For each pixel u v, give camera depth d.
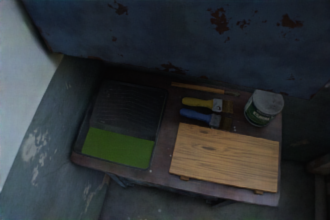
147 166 0.867
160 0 0.395
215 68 0.524
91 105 0.934
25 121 0.613
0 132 0.519
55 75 0.721
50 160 0.780
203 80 1.039
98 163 0.882
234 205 1.525
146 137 0.912
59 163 0.850
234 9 0.374
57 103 0.766
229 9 0.377
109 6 0.432
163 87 1.035
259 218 1.475
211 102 0.972
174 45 0.490
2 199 0.551
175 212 1.517
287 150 1.500
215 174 0.818
